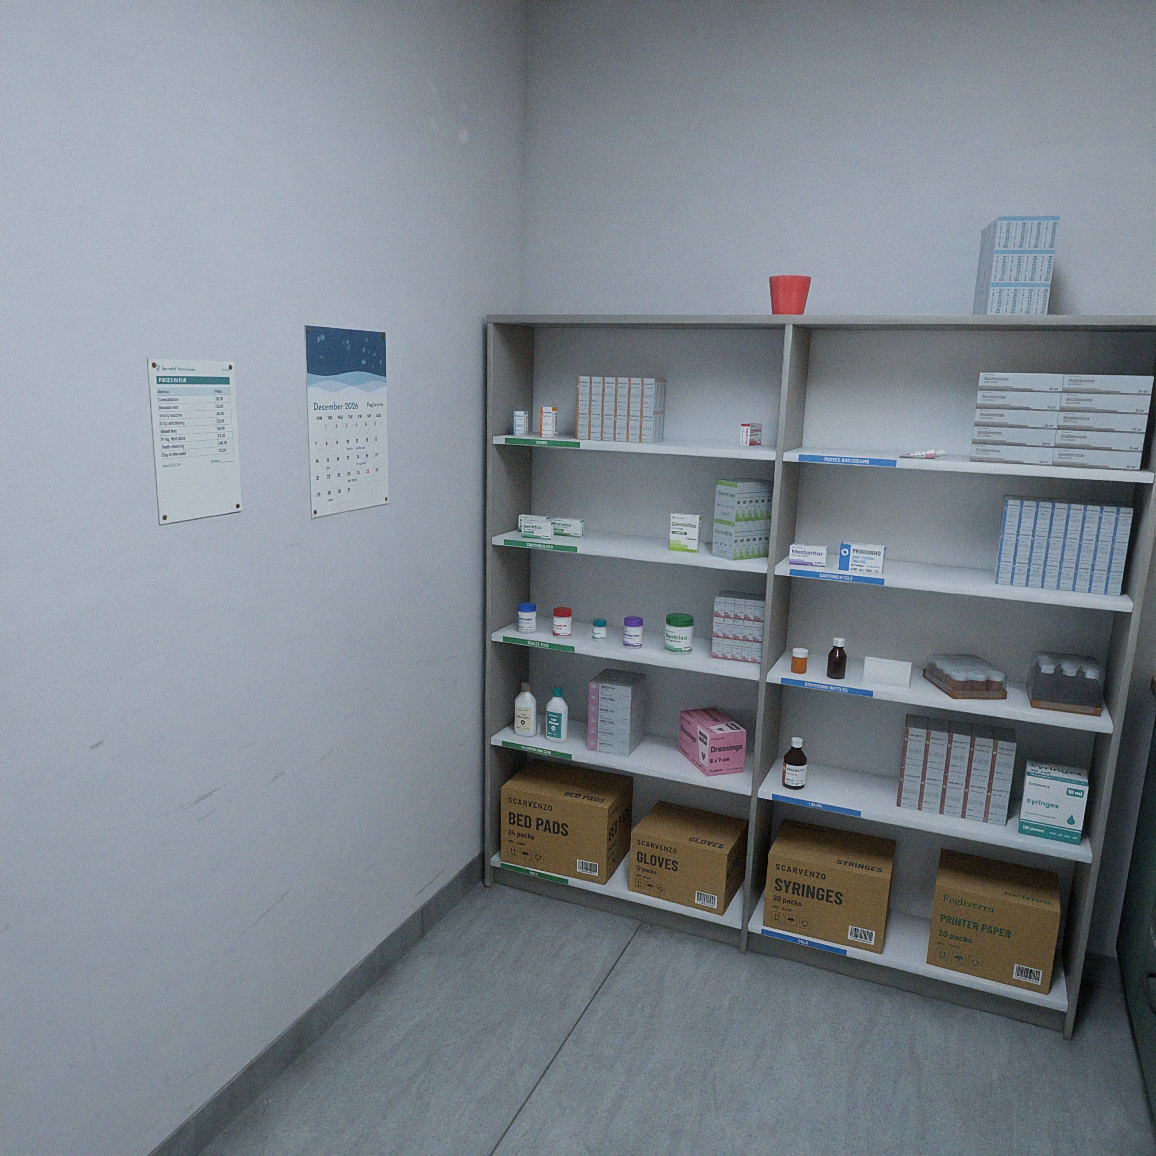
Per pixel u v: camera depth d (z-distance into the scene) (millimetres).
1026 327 2235
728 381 2699
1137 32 2186
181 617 1789
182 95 1657
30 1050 1589
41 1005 1599
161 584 1736
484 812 3075
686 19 2576
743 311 2665
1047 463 2215
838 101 2465
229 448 1851
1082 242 2309
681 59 2601
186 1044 1930
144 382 1651
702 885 2759
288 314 1966
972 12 2308
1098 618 2435
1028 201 2338
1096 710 2284
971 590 2297
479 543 2840
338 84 2029
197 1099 1978
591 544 2726
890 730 2706
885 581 2374
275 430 1969
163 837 1810
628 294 2789
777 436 2409
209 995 1977
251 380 1889
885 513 2596
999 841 2385
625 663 3002
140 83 1576
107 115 1526
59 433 1510
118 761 1691
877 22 2394
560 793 2932
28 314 1440
